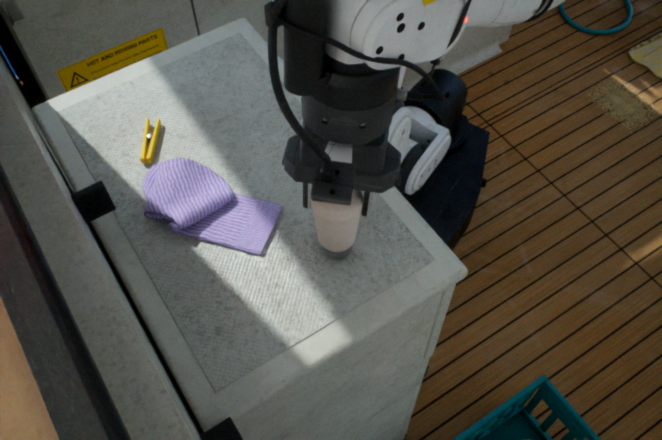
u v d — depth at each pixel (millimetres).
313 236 815
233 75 975
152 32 1470
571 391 1640
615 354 1691
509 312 1763
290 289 775
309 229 821
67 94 963
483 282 1814
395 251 801
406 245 805
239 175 871
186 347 739
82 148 903
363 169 657
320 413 885
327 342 739
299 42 520
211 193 829
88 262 538
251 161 884
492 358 1692
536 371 1670
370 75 560
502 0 605
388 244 807
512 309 1767
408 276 783
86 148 902
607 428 1588
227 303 767
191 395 708
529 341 1716
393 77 571
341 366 788
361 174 661
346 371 814
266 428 799
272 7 508
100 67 1460
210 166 880
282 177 867
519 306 1772
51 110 946
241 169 876
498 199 1968
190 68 985
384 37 504
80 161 892
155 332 750
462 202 1760
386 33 502
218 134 911
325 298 768
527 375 1665
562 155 2056
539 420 1602
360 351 788
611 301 1774
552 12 2430
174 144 903
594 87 2214
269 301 767
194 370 724
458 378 1665
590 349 1700
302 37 516
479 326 1742
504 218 1930
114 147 902
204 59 995
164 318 759
